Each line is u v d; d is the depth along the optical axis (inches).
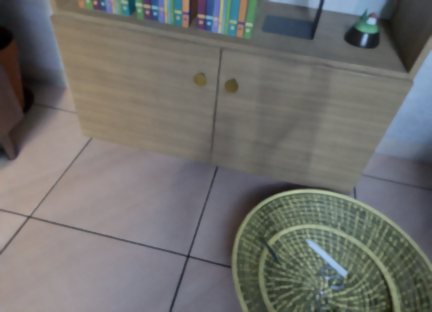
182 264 32.17
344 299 30.63
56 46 46.60
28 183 37.65
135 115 35.43
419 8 27.74
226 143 35.15
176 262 32.27
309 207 33.66
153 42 29.08
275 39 29.31
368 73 27.00
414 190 41.51
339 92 28.27
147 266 31.78
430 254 35.21
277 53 27.90
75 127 44.86
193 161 42.07
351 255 33.00
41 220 34.52
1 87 33.04
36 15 44.01
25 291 29.38
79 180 38.51
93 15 29.76
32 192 36.82
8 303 28.63
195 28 29.63
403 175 43.24
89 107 36.20
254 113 31.68
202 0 27.74
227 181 40.13
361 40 29.01
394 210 39.00
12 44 40.19
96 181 38.58
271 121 31.86
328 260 32.41
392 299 28.93
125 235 33.90
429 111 40.54
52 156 40.82
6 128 34.81
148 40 29.07
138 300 29.51
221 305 29.73
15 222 34.06
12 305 28.53
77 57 32.06
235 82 28.66
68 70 33.40
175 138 36.39
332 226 33.64
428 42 24.76
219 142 35.28
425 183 42.52
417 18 27.60
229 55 28.23
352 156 32.54
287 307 29.61
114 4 29.79
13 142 42.00
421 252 29.55
